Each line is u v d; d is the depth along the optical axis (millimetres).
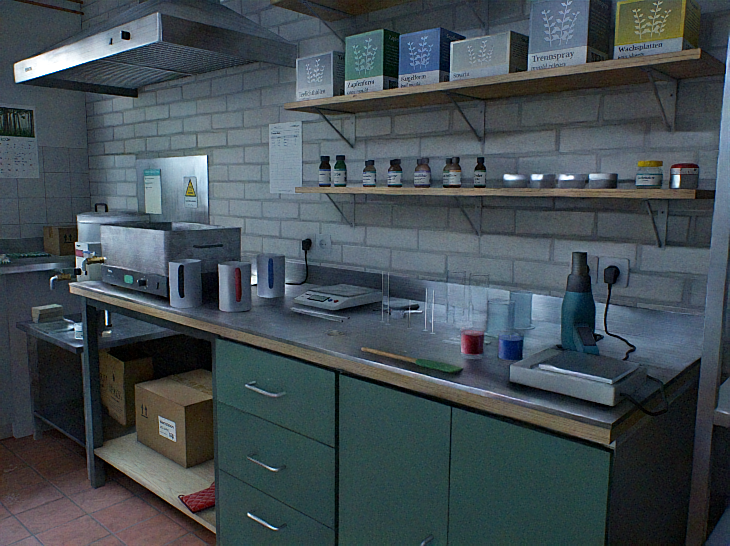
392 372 1376
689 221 1576
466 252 2038
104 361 3116
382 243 2282
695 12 1441
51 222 3729
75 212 3829
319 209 2491
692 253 1577
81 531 2316
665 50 1397
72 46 2475
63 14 3664
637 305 1683
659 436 1290
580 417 1085
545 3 1584
